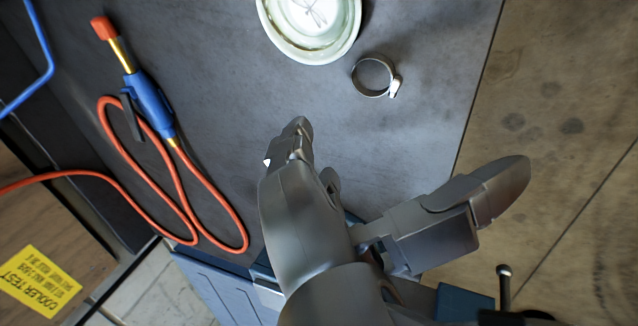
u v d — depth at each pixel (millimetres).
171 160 535
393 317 99
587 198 1267
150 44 380
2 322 564
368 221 444
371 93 302
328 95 329
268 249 141
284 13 278
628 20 871
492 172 144
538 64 1024
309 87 332
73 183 610
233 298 896
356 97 318
